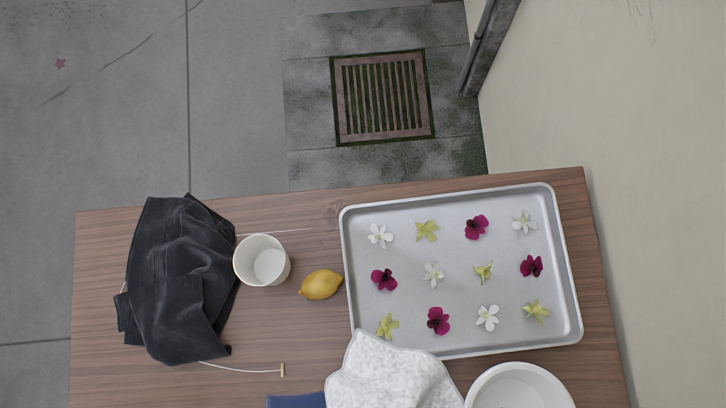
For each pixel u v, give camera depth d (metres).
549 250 0.885
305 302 0.875
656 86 0.716
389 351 0.837
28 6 1.843
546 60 1.103
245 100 1.753
